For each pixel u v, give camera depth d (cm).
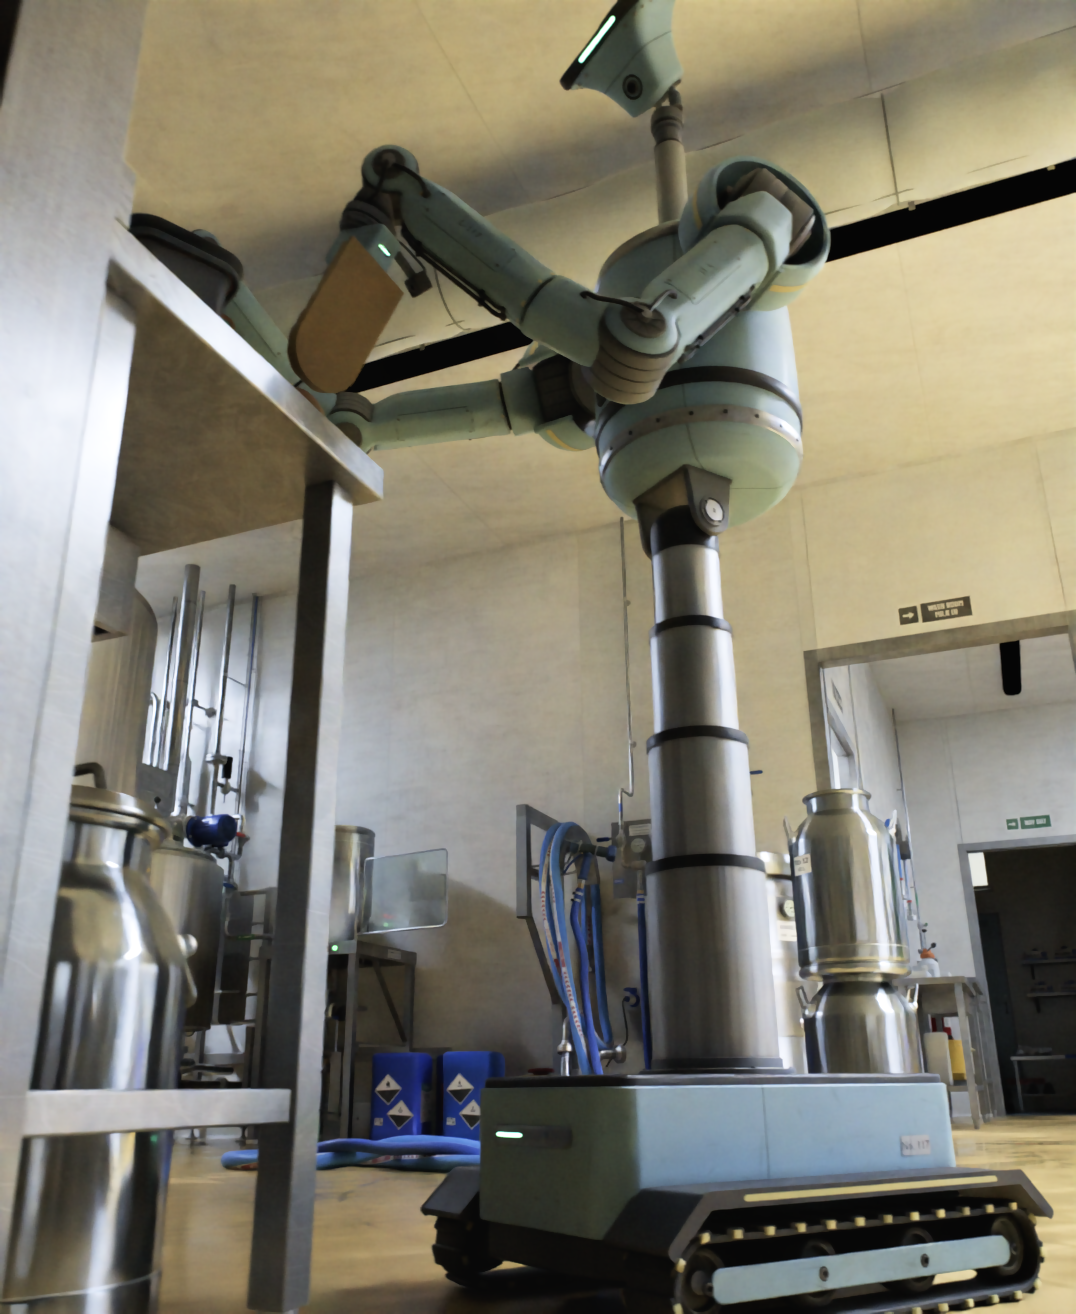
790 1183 115.5
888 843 360.0
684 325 136.1
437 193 134.7
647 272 169.6
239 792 665.8
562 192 396.1
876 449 558.1
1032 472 542.9
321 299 126.2
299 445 116.9
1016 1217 130.0
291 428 113.9
